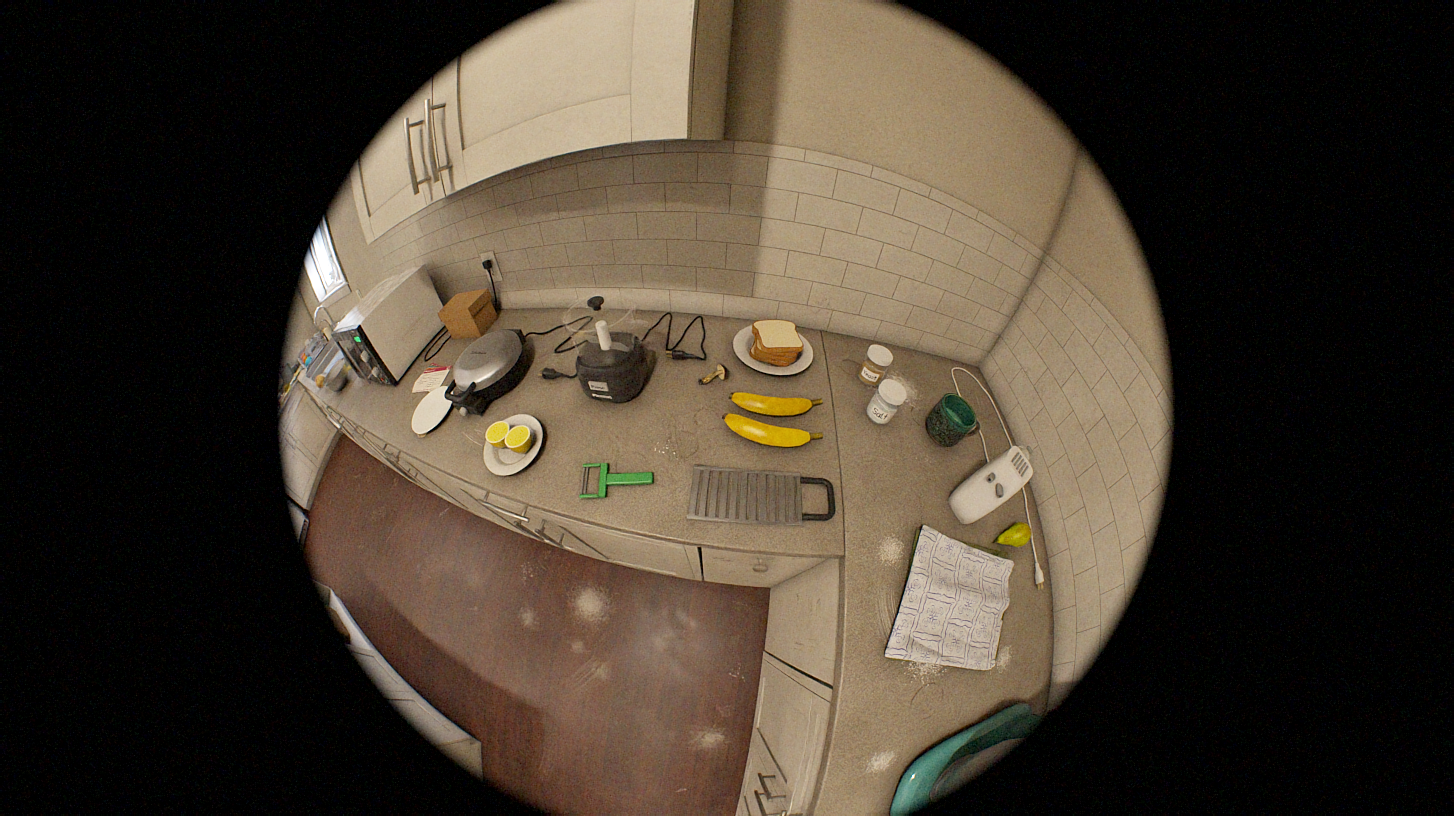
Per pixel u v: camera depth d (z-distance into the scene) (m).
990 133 0.268
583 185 0.539
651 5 0.088
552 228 0.629
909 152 0.396
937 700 0.245
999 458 0.378
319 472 0.909
